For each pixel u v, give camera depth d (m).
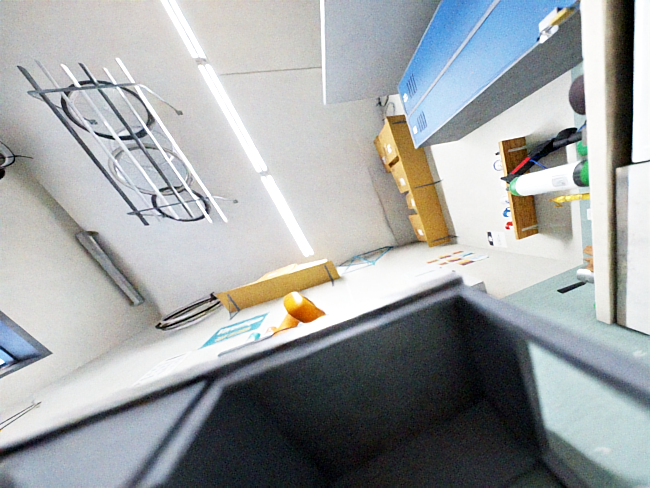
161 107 1.605
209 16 1.577
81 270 1.490
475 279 0.904
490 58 0.641
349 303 1.183
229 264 1.975
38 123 1.439
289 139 1.903
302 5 1.727
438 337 0.370
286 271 1.676
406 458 0.372
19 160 1.449
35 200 1.429
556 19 0.452
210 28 1.593
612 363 0.156
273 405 0.302
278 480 0.263
